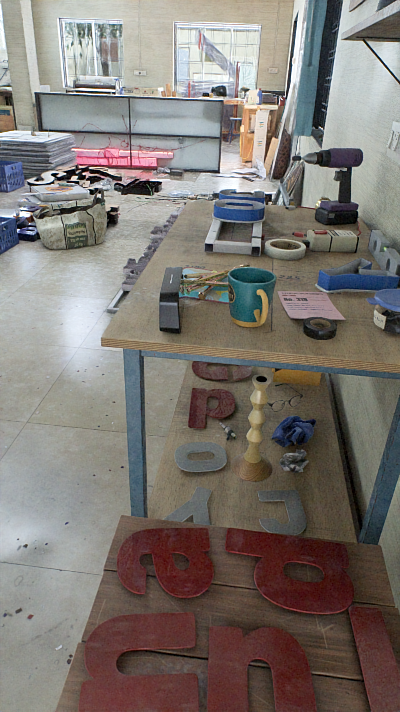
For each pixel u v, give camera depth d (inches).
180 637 30.51
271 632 31.00
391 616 32.73
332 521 50.03
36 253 141.78
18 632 46.72
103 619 31.82
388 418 48.49
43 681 43.07
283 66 405.42
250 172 274.24
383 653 30.12
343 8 106.15
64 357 91.42
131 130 261.81
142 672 29.10
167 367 89.69
